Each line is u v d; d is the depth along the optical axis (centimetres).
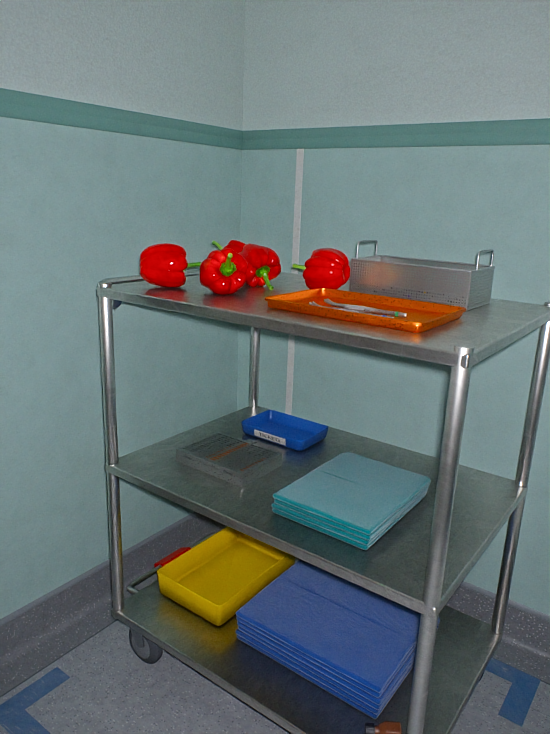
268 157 162.3
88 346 137.8
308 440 132.9
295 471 122.9
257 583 136.8
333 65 145.7
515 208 127.6
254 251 116.4
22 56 112.7
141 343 150.8
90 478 145.9
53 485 137.5
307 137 153.3
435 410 148.2
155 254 109.9
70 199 126.7
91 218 131.8
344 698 110.4
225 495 111.9
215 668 117.4
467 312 101.3
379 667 110.2
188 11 142.4
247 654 121.4
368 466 117.3
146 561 167.9
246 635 123.4
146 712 123.8
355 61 142.2
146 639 133.5
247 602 126.5
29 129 116.5
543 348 112.3
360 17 139.3
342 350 160.8
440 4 128.3
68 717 121.9
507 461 139.9
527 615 144.5
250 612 123.4
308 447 134.5
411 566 92.3
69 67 120.7
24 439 129.0
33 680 130.7
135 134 136.4
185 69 145.1
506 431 138.6
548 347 112.1
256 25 156.2
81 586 150.1
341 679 110.1
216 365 176.3
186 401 168.7
